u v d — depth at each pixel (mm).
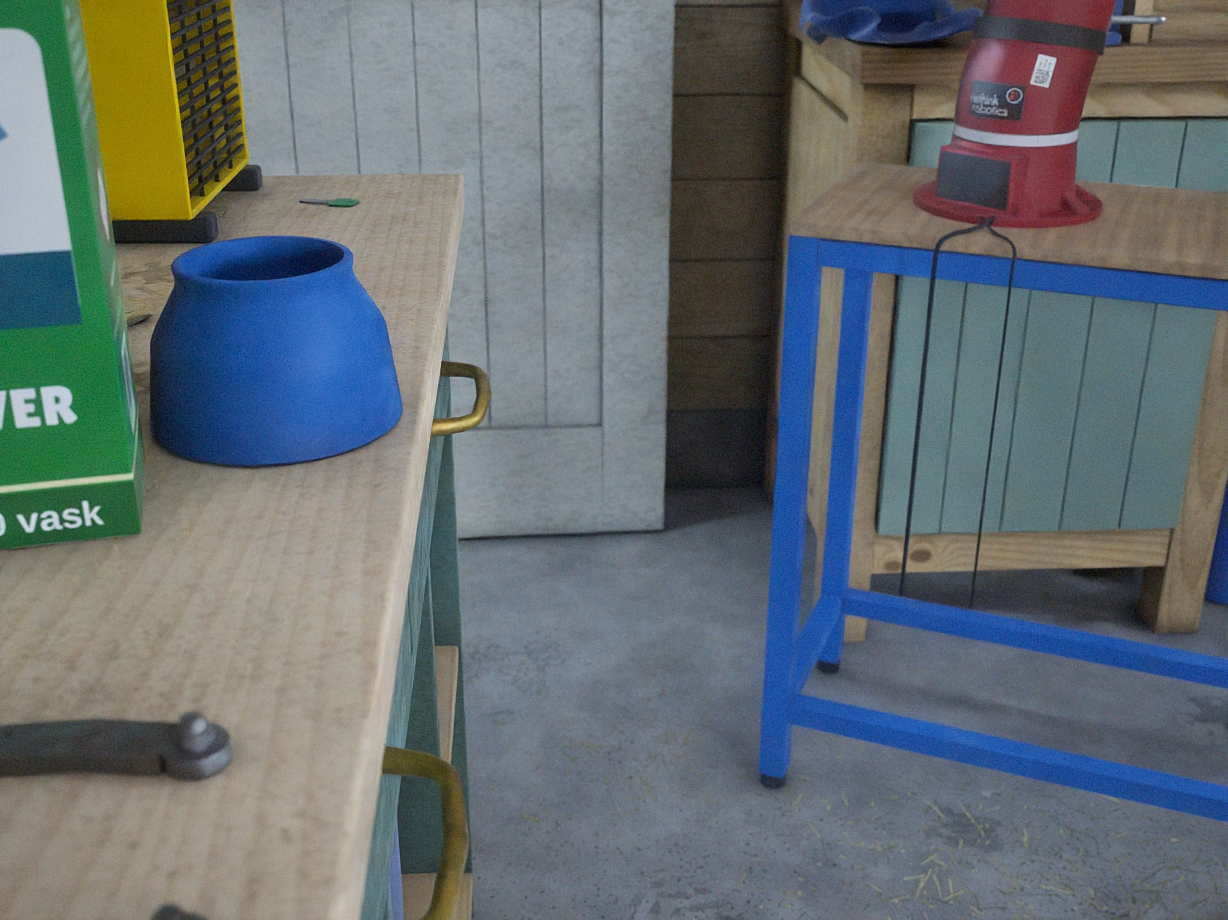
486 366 2379
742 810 1812
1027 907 1650
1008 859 1727
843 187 1696
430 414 814
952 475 2061
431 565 1435
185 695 512
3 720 497
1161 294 1432
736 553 2459
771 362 2572
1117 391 2021
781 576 1722
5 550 615
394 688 764
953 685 2080
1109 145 1874
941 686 2078
